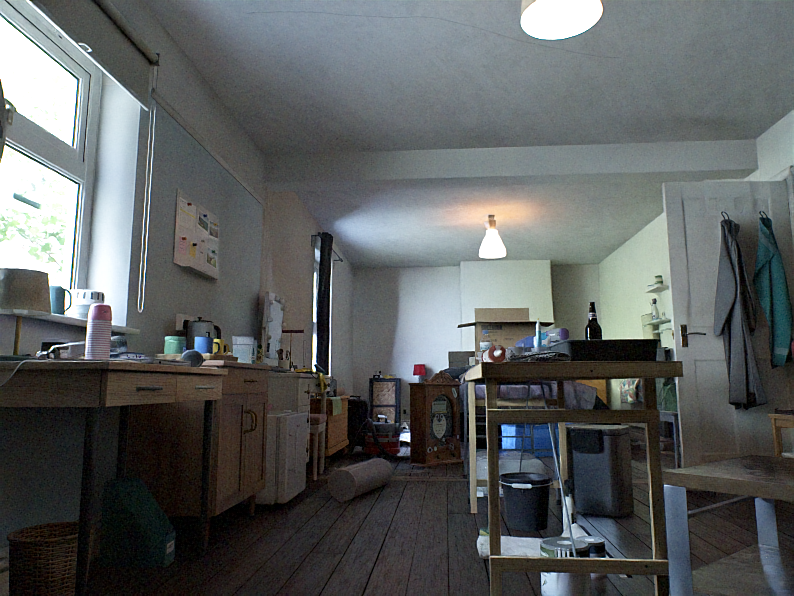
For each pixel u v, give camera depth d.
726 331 3.820
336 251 7.797
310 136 4.362
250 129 4.242
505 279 8.679
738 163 4.402
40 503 2.059
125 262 2.667
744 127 4.216
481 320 3.770
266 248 4.721
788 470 1.631
